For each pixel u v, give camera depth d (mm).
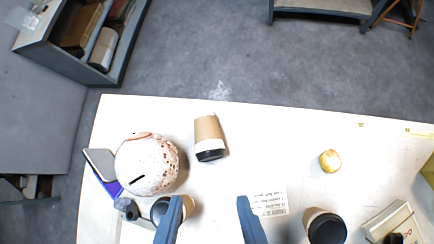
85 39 1243
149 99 478
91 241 424
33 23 841
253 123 405
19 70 1049
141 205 417
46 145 1353
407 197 294
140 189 309
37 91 1229
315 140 368
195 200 394
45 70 1273
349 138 353
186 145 427
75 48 1267
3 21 843
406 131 323
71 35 1267
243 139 402
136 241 384
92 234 428
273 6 1256
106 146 477
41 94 1269
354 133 352
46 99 1322
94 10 1268
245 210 157
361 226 303
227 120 419
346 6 1129
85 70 1283
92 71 1292
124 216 408
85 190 463
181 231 384
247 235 129
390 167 318
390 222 267
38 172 1274
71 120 1609
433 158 281
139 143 322
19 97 1080
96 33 1264
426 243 256
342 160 347
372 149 336
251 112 411
